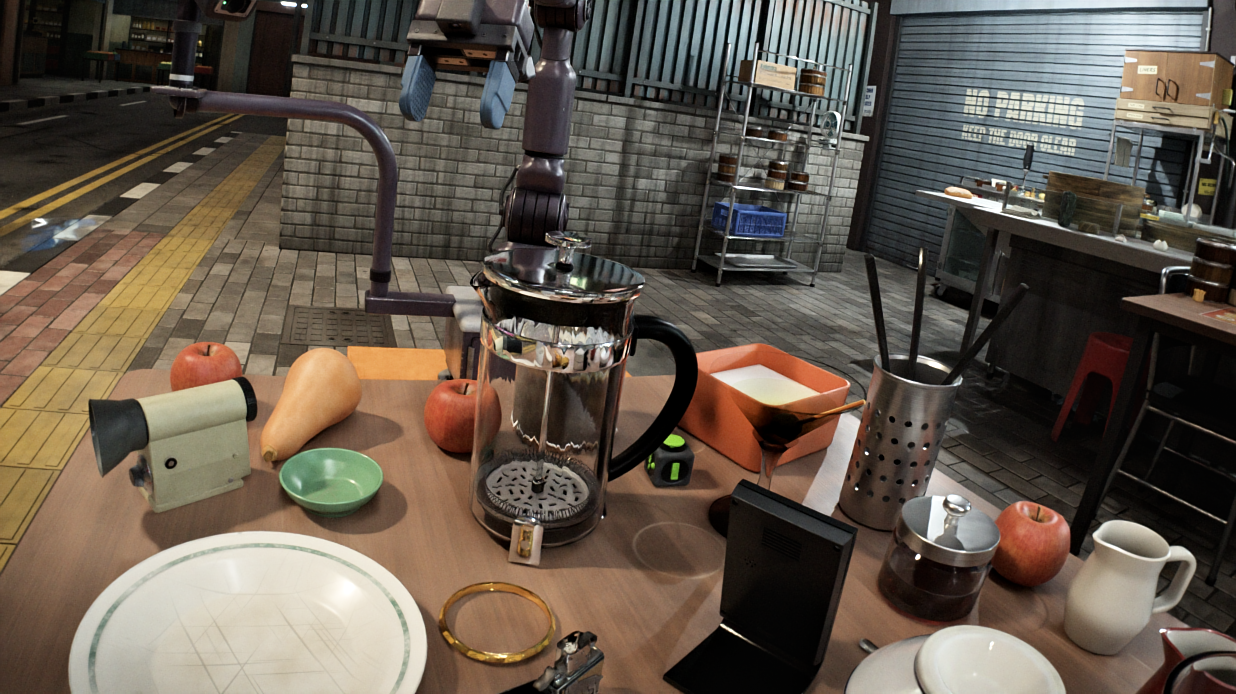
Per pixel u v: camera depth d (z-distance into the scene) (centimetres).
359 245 369.1
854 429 68.2
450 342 96.8
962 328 392.1
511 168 399.2
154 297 245.3
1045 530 40.5
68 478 36.2
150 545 33.0
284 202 348.0
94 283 242.5
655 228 444.9
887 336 360.1
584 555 42.4
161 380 53.0
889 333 365.7
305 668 27.4
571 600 37.5
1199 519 171.5
